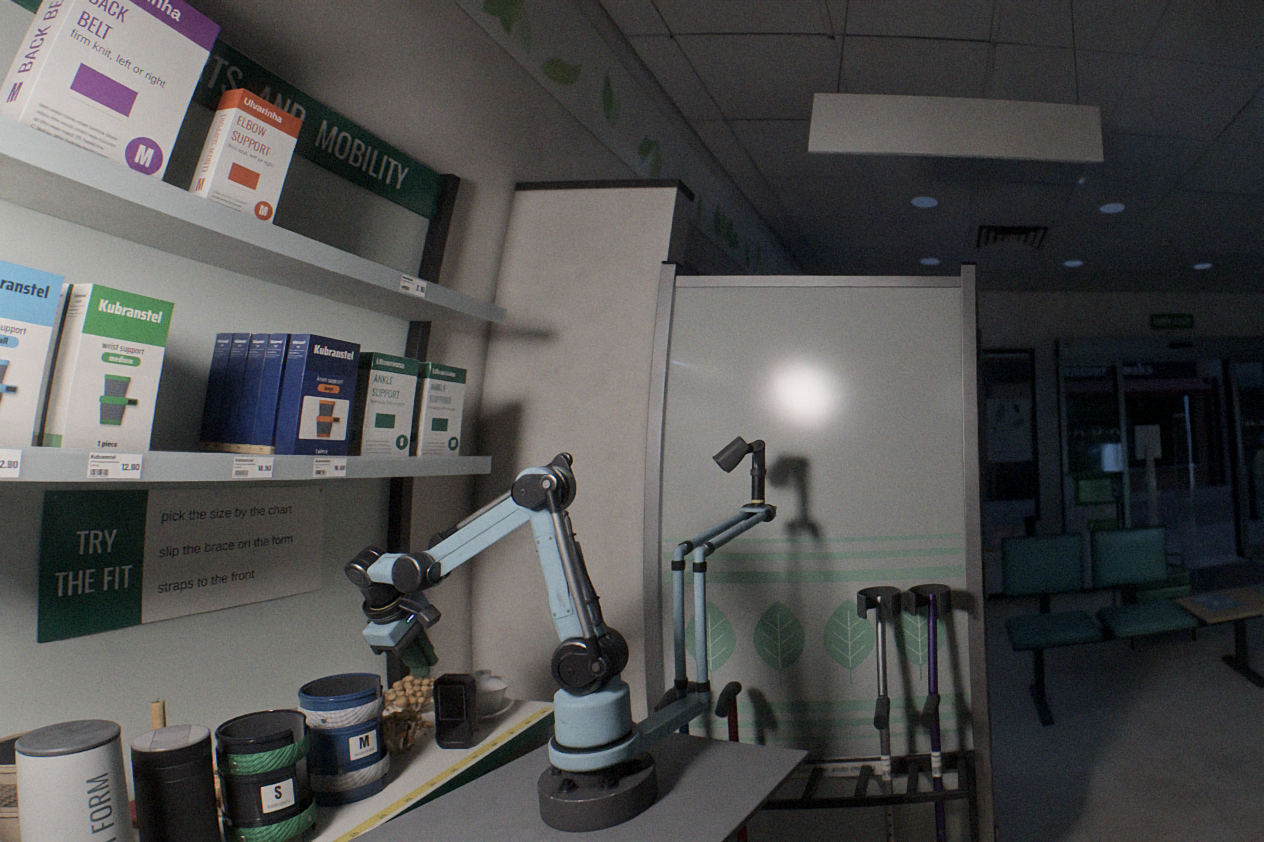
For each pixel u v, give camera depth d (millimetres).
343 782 495
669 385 1307
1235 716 2415
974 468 1394
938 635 1305
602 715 611
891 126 1654
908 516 1354
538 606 1156
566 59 1519
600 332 1329
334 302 798
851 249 4383
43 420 275
